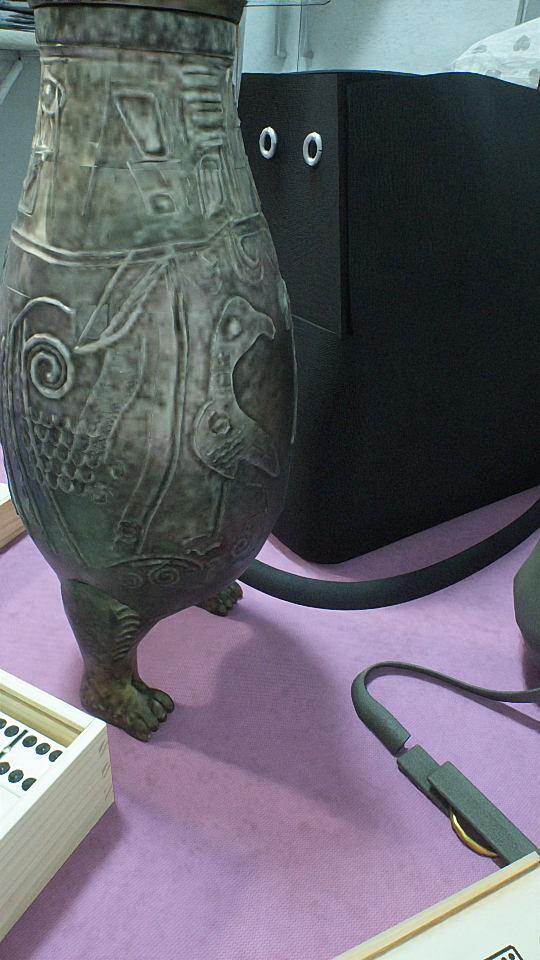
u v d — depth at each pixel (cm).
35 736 26.7
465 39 133.2
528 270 41.7
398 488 42.5
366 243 34.2
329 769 30.1
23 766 25.5
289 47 164.0
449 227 36.7
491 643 37.7
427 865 26.5
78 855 26.1
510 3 125.2
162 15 19.7
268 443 26.1
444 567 41.8
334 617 38.9
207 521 25.7
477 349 41.6
